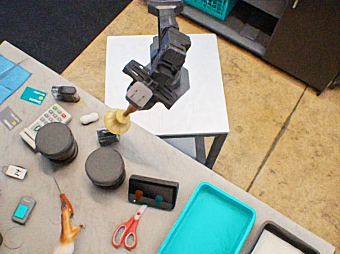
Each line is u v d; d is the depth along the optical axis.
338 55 1.883
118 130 0.973
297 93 2.288
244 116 2.198
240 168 2.052
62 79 1.220
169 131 1.274
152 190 1.008
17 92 1.191
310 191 2.011
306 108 2.244
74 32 2.414
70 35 2.402
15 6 2.494
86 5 2.523
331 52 1.895
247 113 2.208
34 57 2.313
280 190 2.006
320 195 2.003
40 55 2.321
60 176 1.074
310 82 2.193
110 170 0.968
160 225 1.025
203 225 1.028
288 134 2.159
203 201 1.059
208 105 1.326
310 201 1.986
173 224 1.028
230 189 1.081
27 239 0.990
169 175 1.092
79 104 1.181
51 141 0.996
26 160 1.090
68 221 0.885
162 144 1.134
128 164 1.101
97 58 2.334
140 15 2.508
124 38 1.442
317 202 1.985
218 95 1.346
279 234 1.022
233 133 2.146
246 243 1.014
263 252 0.998
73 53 2.339
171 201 1.015
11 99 1.179
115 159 0.982
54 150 0.985
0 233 0.985
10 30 2.400
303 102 2.262
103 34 2.422
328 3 1.659
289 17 1.871
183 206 1.052
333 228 1.925
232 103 2.233
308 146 2.131
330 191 2.016
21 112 1.160
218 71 1.393
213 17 2.391
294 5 1.734
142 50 1.420
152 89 0.766
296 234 1.031
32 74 1.224
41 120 1.114
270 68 2.362
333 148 2.133
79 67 2.298
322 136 2.164
